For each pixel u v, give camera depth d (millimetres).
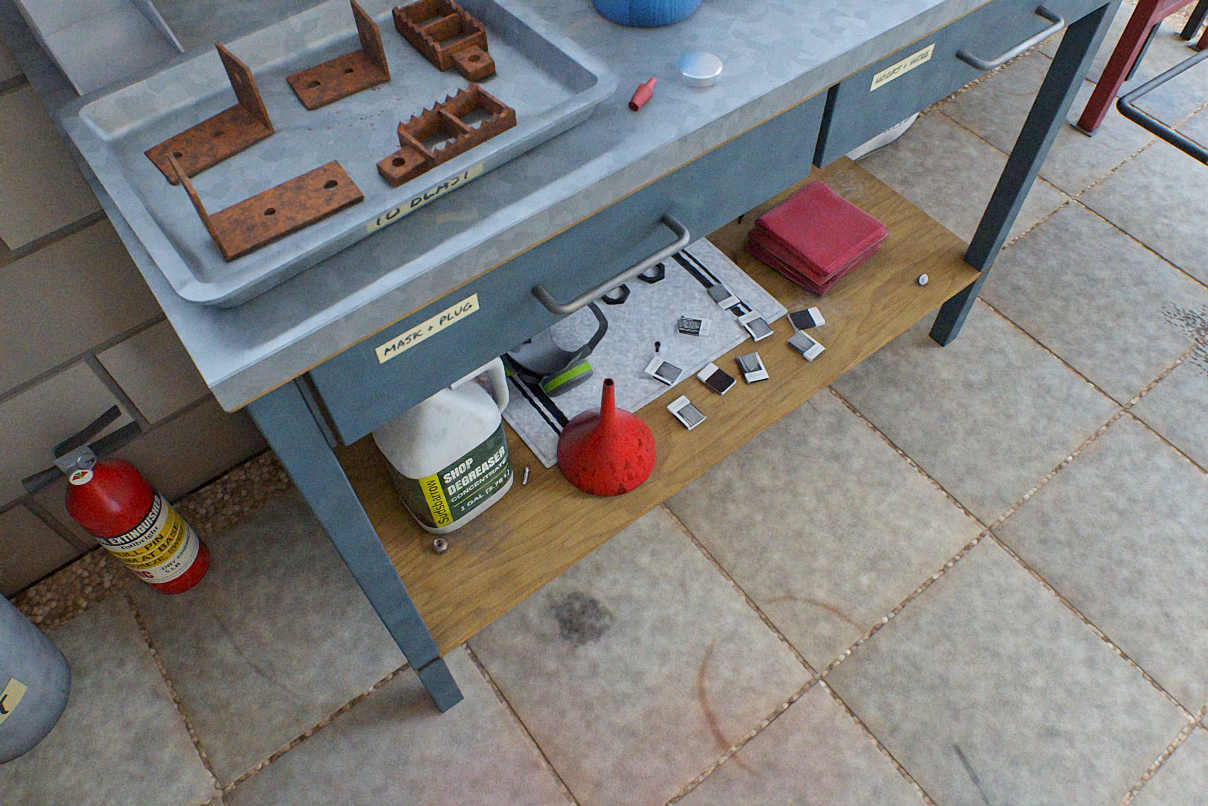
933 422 1600
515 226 641
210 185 663
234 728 1305
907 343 1705
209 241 629
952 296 1603
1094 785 1241
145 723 1309
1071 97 1233
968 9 839
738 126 732
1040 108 1256
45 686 1261
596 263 763
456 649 1372
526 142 668
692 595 1418
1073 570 1432
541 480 1293
